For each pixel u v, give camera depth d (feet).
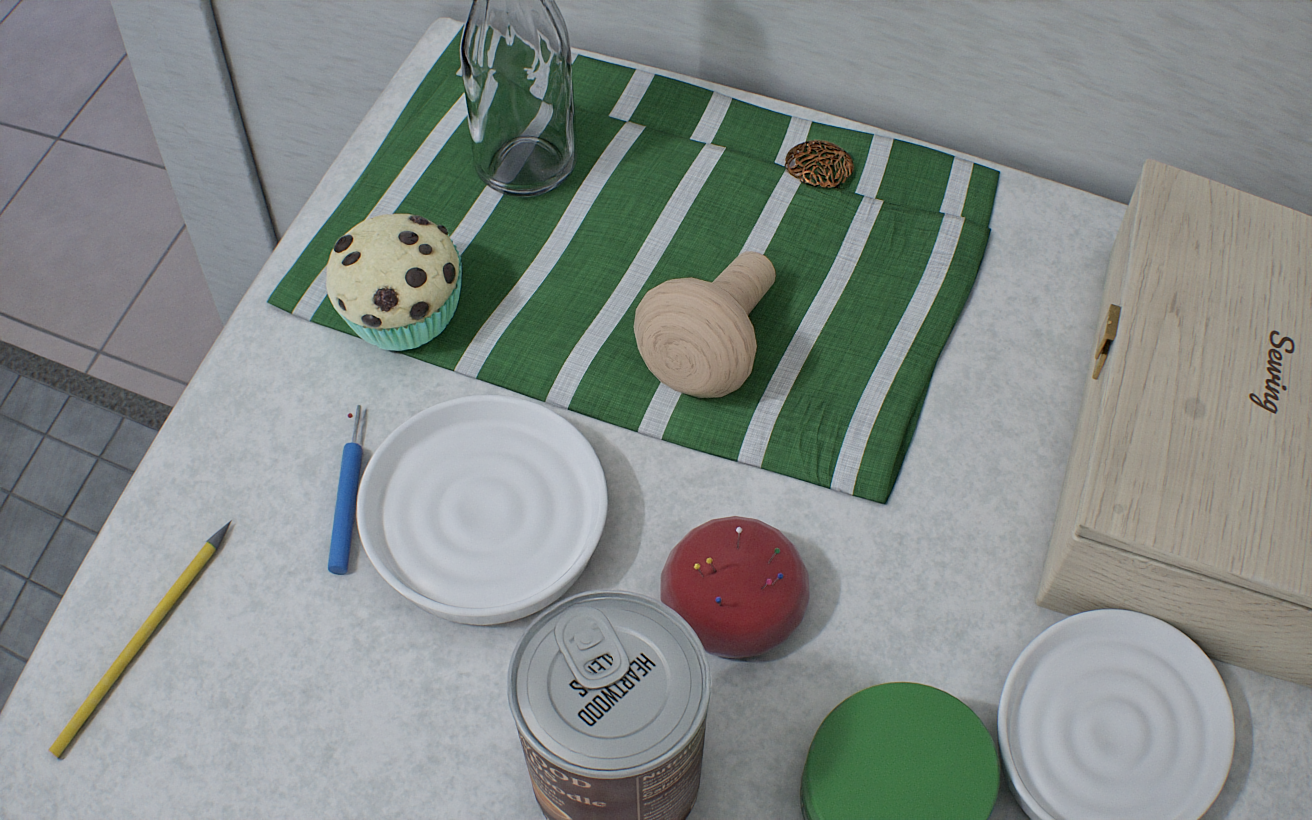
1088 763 1.933
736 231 2.548
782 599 2.034
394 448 2.219
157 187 6.625
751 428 2.310
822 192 2.602
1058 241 2.554
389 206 2.582
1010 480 2.262
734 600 2.026
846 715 1.911
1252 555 1.874
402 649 2.095
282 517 2.222
